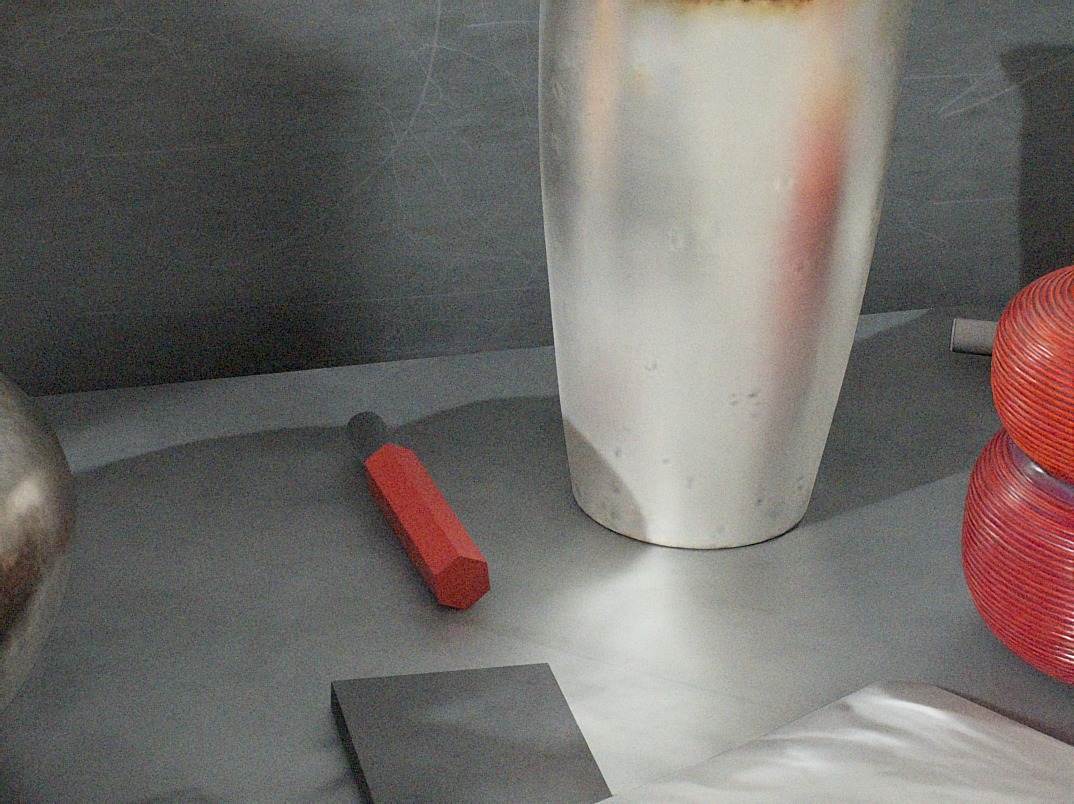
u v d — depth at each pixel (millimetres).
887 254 683
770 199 515
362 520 561
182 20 600
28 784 467
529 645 518
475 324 654
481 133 635
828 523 568
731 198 514
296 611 526
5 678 430
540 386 624
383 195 633
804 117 509
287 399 612
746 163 510
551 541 556
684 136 509
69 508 446
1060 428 484
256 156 619
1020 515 498
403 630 521
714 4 497
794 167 513
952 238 688
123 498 566
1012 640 507
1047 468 494
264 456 586
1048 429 486
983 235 690
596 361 542
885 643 524
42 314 618
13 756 475
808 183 516
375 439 573
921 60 664
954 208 684
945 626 531
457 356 637
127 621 520
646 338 532
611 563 549
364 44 616
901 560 555
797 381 539
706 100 505
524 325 659
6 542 423
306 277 635
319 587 535
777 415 541
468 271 648
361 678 493
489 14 623
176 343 631
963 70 669
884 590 543
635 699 502
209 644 513
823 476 588
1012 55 672
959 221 686
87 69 598
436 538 533
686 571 547
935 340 657
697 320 527
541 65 533
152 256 621
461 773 466
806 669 514
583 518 566
